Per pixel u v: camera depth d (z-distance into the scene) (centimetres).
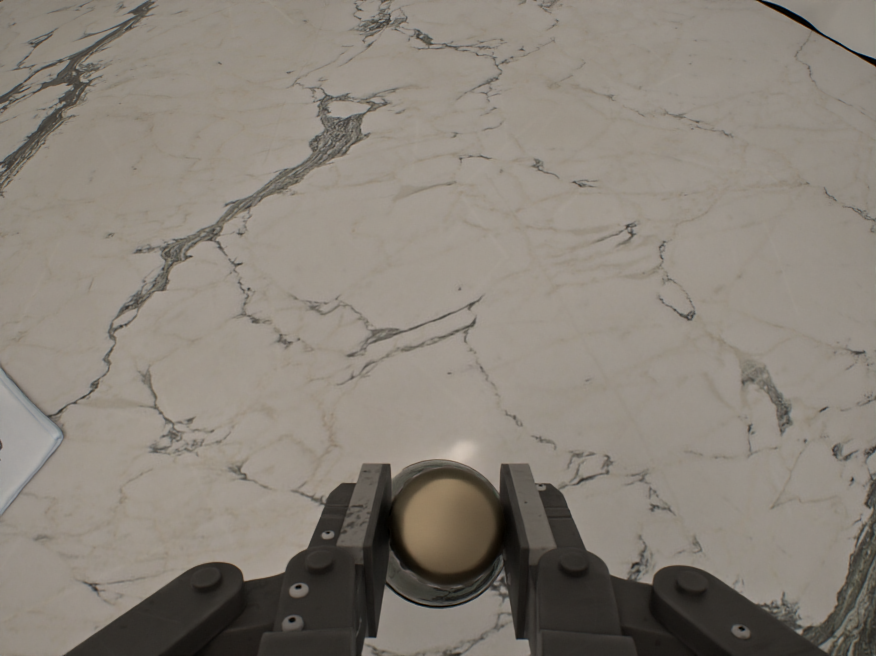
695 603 7.5
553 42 48.7
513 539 10.4
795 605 29.8
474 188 42.0
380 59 47.9
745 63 47.9
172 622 7.3
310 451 34.1
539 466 33.6
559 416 34.8
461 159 43.1
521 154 43.3
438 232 40.4
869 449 33.5
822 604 29.8
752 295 38.1
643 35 49.2
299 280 39.0
